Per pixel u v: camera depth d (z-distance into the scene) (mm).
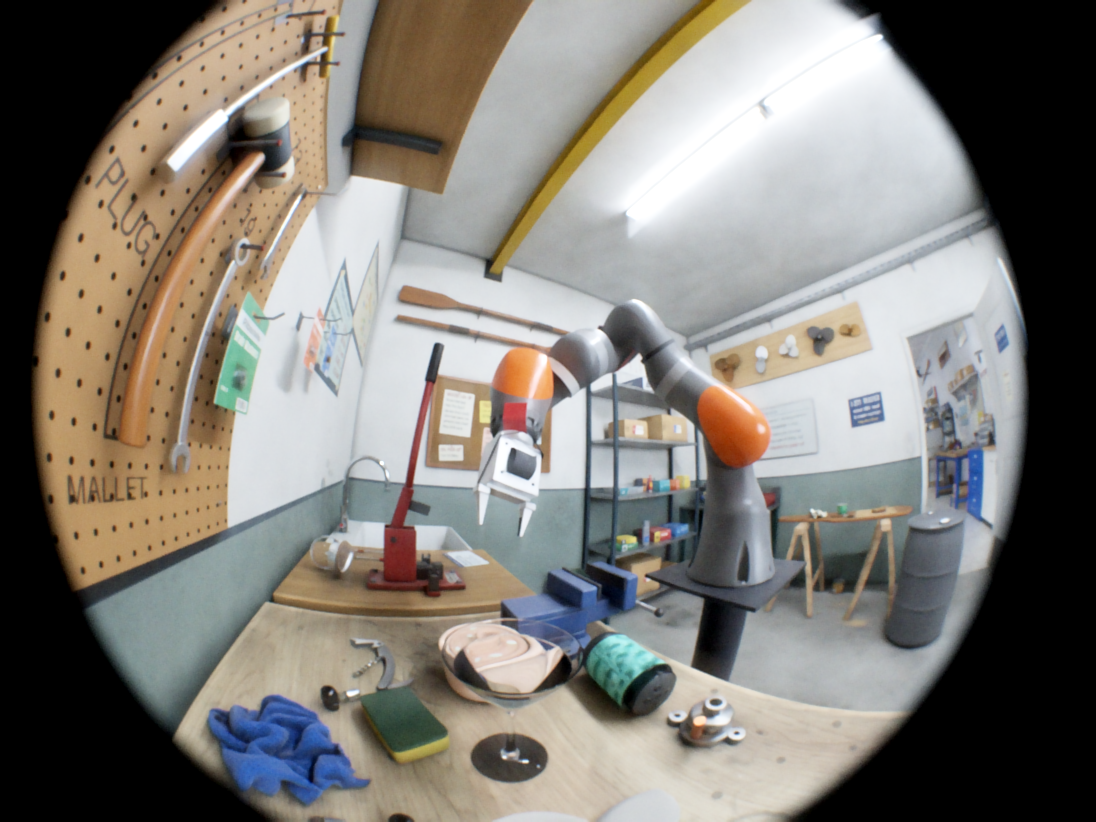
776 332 2326
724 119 872
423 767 105
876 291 1267
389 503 1621
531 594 606
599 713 206
